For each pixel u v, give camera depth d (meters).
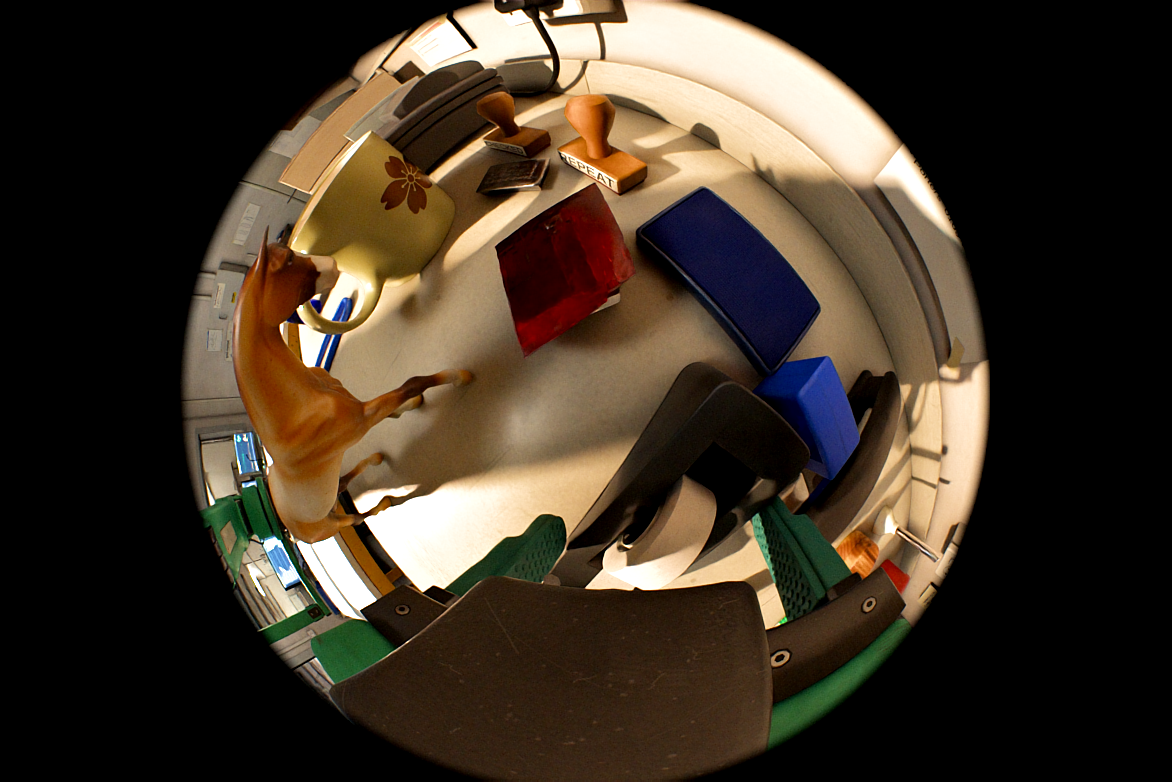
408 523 0.173
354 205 0.071
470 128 0.142
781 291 0.114
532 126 0.149
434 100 0.074
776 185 0.114
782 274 0.114
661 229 0.125
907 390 0.087
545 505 0.152
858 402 0.106
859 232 0.069
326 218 0.059
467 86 0.078
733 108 0.066
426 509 0.168
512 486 0.155
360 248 0.101
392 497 0.175
